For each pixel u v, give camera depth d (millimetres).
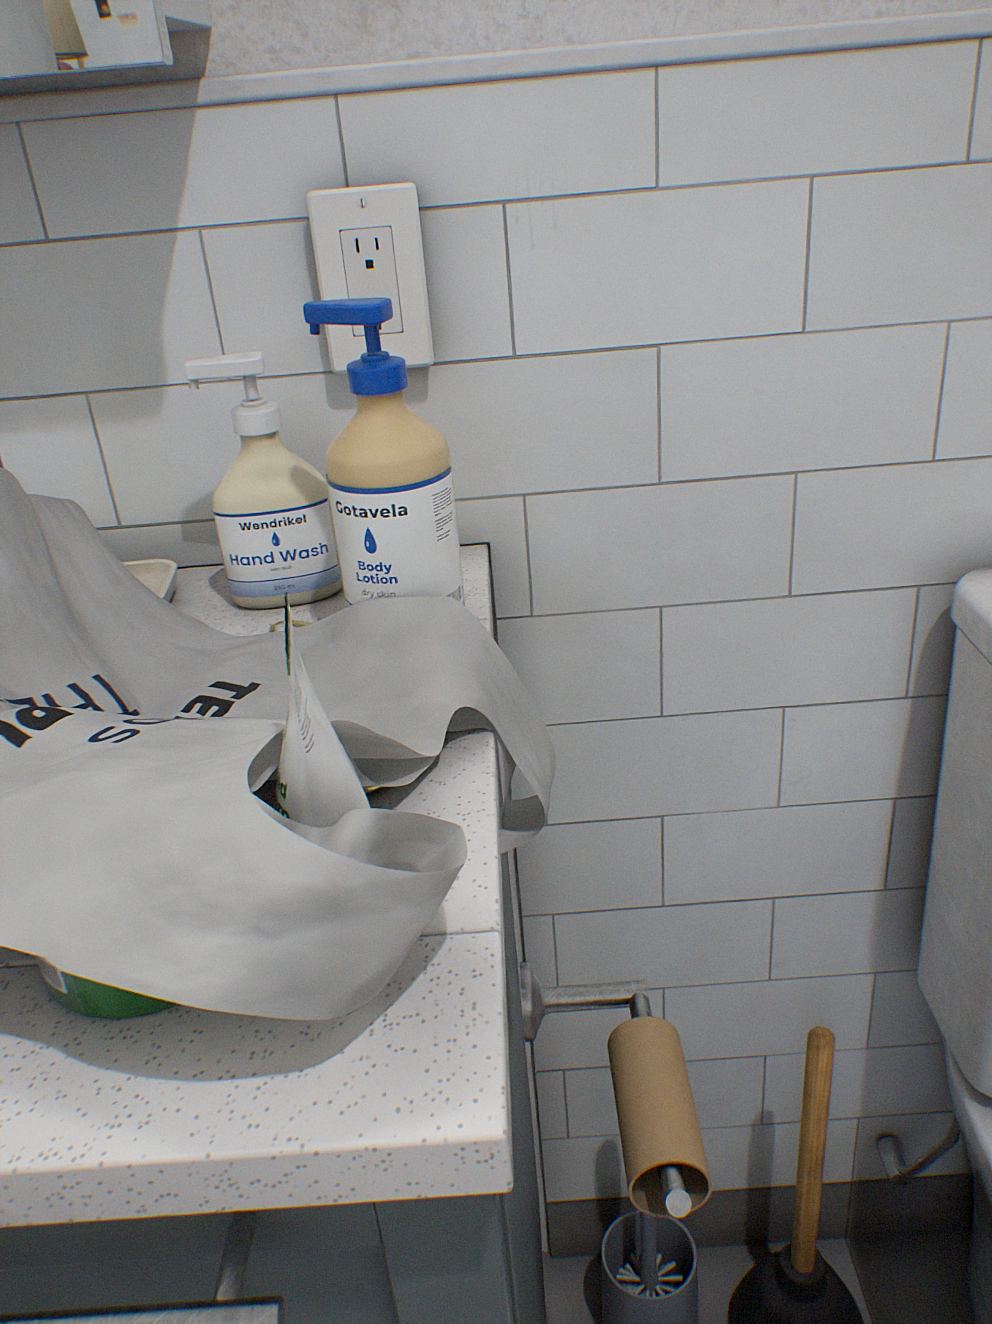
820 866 968
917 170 704
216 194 703
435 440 613
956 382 769
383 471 596
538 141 692
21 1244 407
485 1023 398
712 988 1033
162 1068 391
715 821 943
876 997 1043
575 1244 1206
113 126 683
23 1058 401
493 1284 424
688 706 888
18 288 727
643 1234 1057
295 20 665
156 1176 361
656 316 744
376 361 595
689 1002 1041
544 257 725
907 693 887
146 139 687
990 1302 1043
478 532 814
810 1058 935
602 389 766
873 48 672
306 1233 408
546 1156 1139
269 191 702
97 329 740
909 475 800
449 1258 416
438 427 777
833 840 955
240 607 747
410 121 685
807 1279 1057
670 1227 1116
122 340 744
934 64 676
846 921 998
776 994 1039
